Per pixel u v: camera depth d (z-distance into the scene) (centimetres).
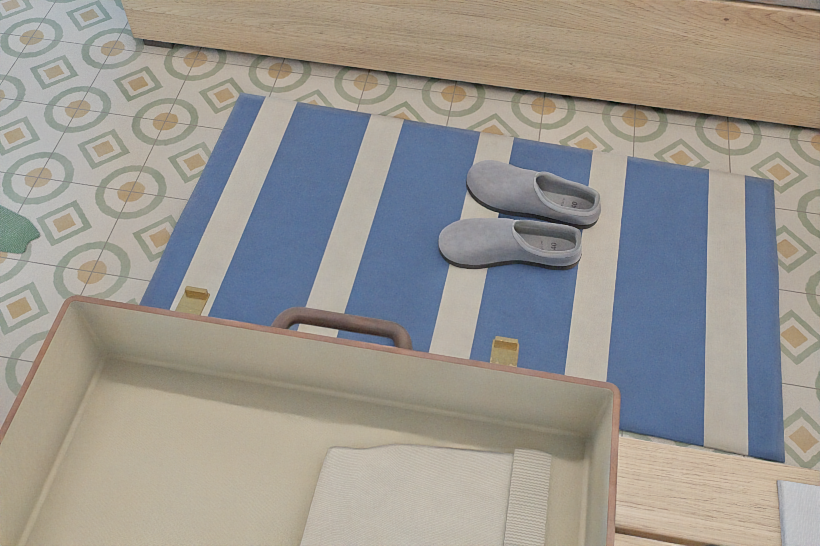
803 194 166.0
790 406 139.7
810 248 158.4
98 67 185.2
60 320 81.1
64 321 81.8
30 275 153.3
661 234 159.5
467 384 82.1
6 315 148.4
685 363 143.6
